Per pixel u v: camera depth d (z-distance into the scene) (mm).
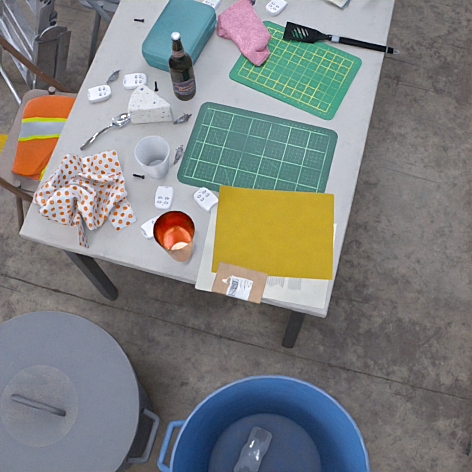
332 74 1600
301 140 1533
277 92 1583
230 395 1592
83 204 1408
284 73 1603
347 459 1597
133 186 1499
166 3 1696
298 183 1493
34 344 1507
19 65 2219
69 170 1459
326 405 1546
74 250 1454
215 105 1572
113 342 1522
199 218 1467
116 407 1457
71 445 1417
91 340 1516
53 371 1475
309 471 1946
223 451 1973
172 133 1548
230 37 1635
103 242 1450
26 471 1400
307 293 1399
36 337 1516
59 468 1403
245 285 1403
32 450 1410
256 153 1522
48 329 1525
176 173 1509
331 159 1514
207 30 1594
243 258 1429
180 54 1411
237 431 1995
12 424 1430
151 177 1498
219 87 1594
